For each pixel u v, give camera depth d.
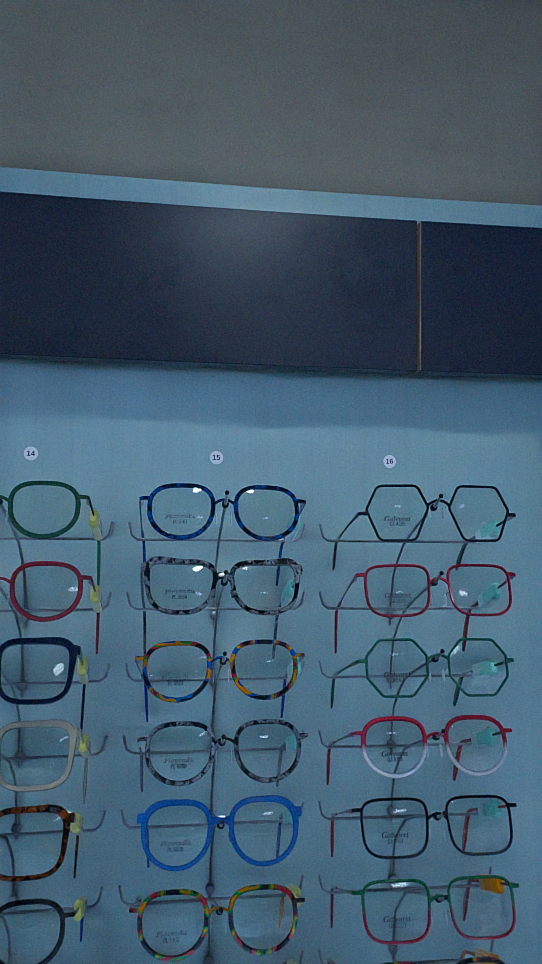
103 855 0.710
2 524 0.717
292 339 0.709
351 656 0.754
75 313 0.684
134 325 0.690
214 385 0.754
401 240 0.730
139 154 0.805
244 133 0.822
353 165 0.837
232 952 0.720
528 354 0.740
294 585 0.618
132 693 0.723
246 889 0.599
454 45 0.862
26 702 0.573
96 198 0.750
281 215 0.716
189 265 0.701
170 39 0.818
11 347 0.674
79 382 0.736
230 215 0.709
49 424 0.730
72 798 0.710
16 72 0.793
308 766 0.741
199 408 0.750
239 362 0.701
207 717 0.731
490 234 0.743
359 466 0.769
